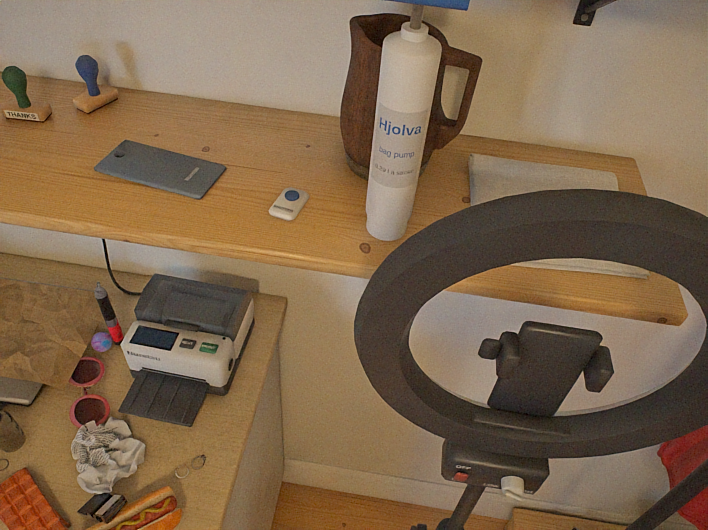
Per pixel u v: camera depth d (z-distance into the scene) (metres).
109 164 0.710
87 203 0.670
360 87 0.651
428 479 1.660
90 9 0.778
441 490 1.670
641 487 1.512
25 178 0.694
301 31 0.758
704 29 0.682
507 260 0.370
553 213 0.343
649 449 1.371
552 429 0.495
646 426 0.482
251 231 0.656
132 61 0.826
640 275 0.646
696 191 0.844
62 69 0.853
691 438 1.080
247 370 1.027
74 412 0.926
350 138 0.696
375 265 0.631
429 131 0.679
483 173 0.753
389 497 1.748
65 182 0.694
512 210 0.352
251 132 0.794
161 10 0.765
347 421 1.486
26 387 0.929
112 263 1.163
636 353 1.126
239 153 0.759
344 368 1.312
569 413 0.534
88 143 0.752
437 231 0.376
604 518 1.645
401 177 0.591
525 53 0.735
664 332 1.071
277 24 0.756
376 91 0.640
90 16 0.786
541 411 0.500
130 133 0.774
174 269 1.148
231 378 0.988
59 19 0.796
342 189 0.720
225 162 0.743
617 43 0.709
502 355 0.435
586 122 0.791
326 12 0.735
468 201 0.720
